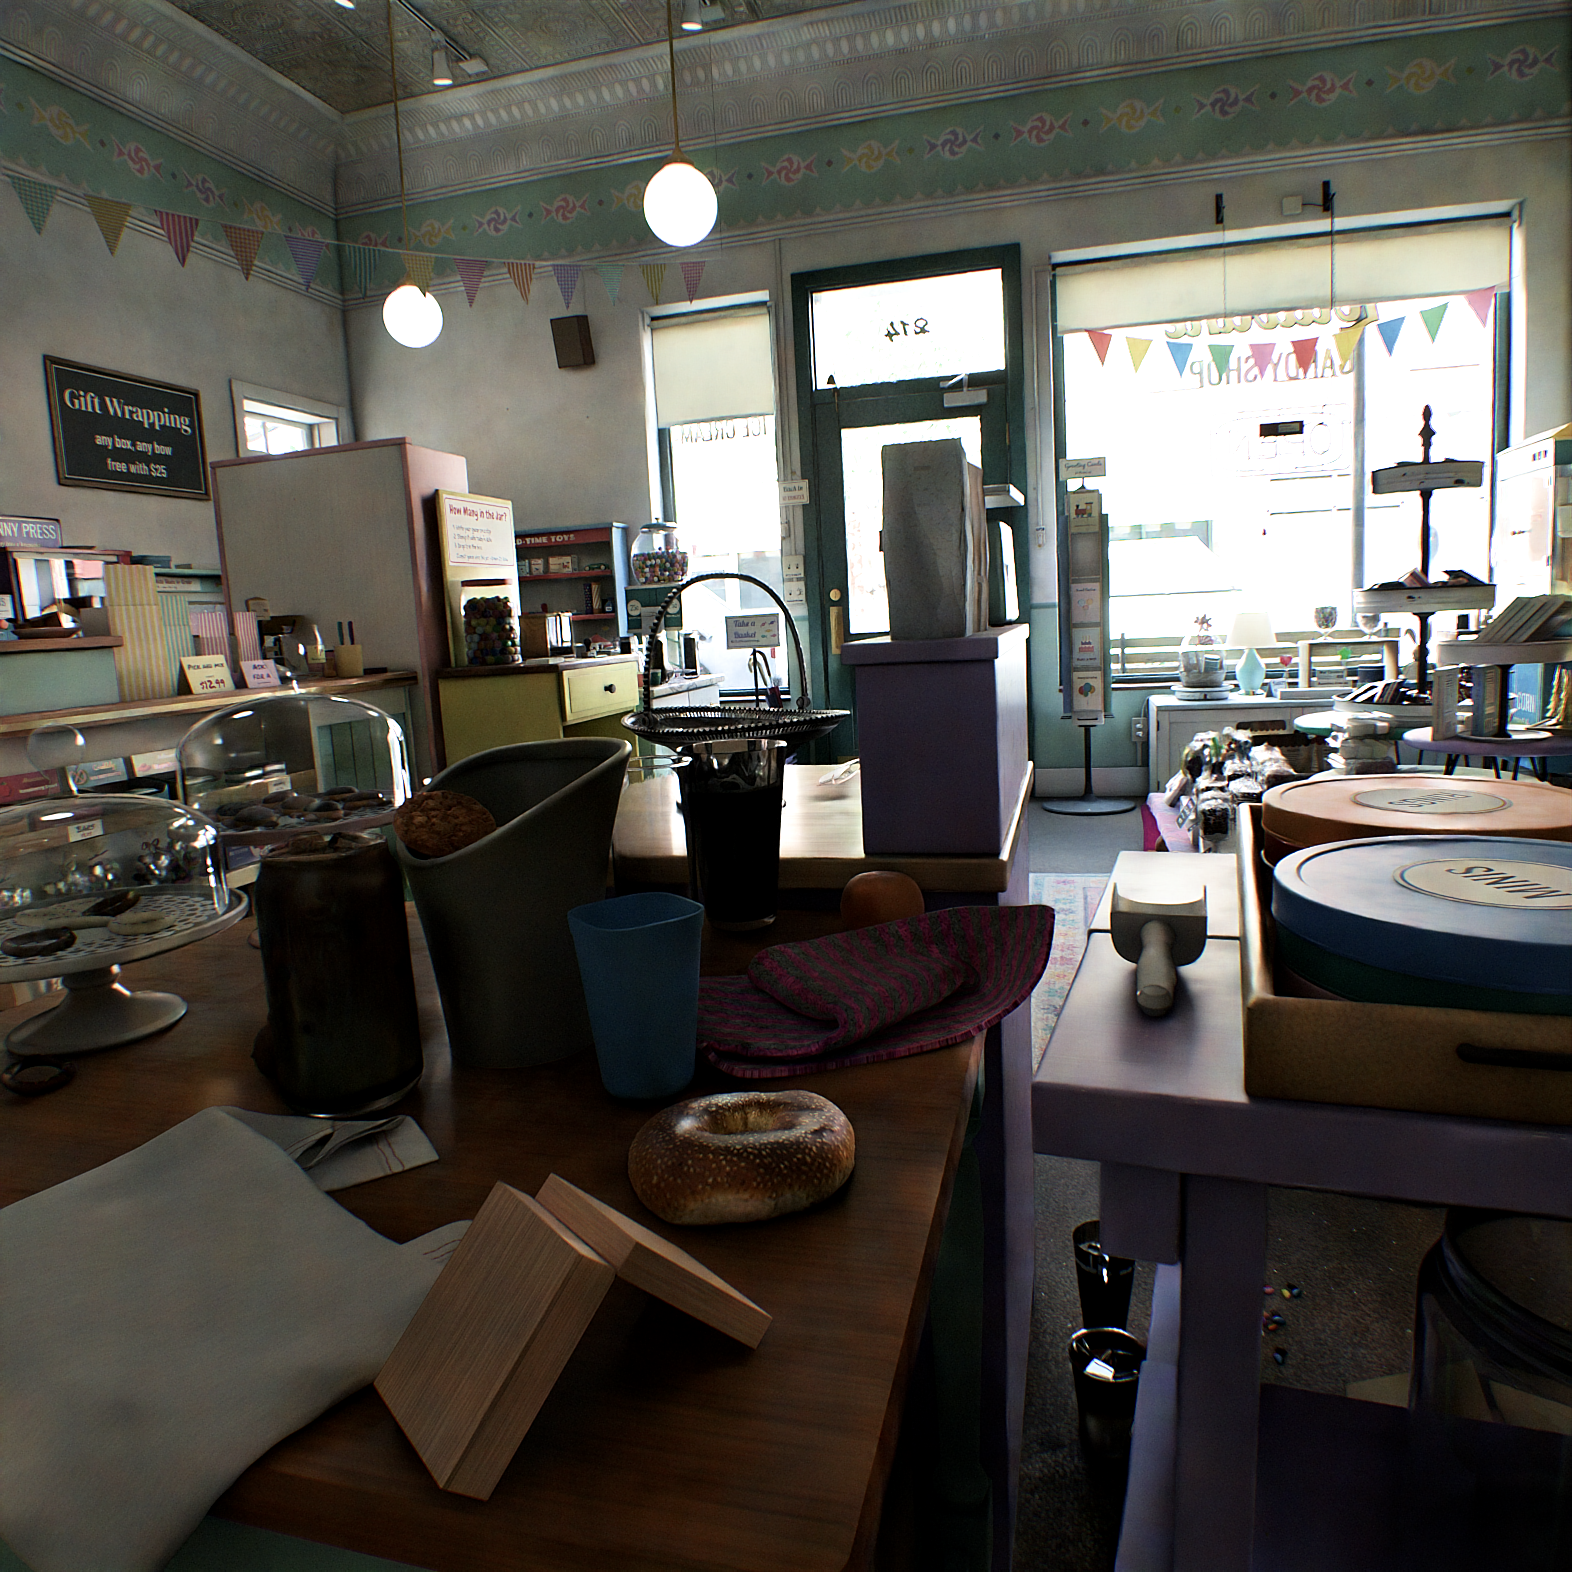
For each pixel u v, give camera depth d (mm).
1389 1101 443
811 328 5622
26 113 4290
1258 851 872
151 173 4924
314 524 3103
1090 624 5086
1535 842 590
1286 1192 1784
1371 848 604
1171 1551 689
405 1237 444
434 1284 349
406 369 6246
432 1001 736
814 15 4988
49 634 1975
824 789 1302
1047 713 5588
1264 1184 492
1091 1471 1224
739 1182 434
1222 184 4984
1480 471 2345
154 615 2217
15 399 4274
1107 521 4998
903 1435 839
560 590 6169
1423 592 2352
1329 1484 733
